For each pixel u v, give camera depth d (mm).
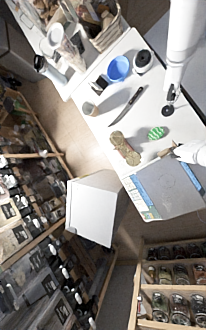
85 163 1935
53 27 621
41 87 2092
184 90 724
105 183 1077
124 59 742
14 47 1503
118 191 911
